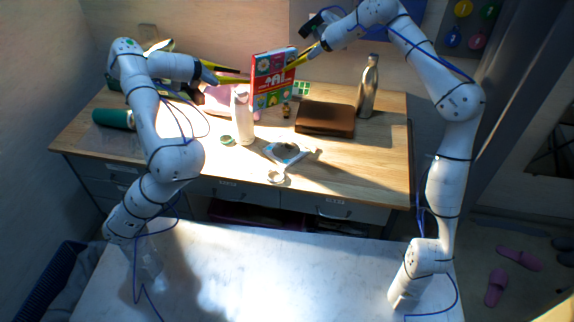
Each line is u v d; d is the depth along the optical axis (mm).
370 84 1465
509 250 2068
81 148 1482
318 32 1031
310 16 1534
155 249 1177
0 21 1376
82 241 2057
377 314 1136
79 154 1468
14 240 1599
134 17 1761
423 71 832
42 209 1737
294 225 2055
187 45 1818
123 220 913
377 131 1550
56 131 1752
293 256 1278
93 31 1873
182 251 1292
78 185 1967
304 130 1523
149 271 1171
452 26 1462
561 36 1122
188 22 1721
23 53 1502
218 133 1543
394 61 1646
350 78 1760
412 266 948
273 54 1095
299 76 1814
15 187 1565
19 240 1627
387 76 1709
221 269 1244
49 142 1719
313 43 1622
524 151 1854
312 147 1470
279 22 1625
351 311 1143
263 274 1231
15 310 1657
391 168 1401
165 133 1543
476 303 1871
